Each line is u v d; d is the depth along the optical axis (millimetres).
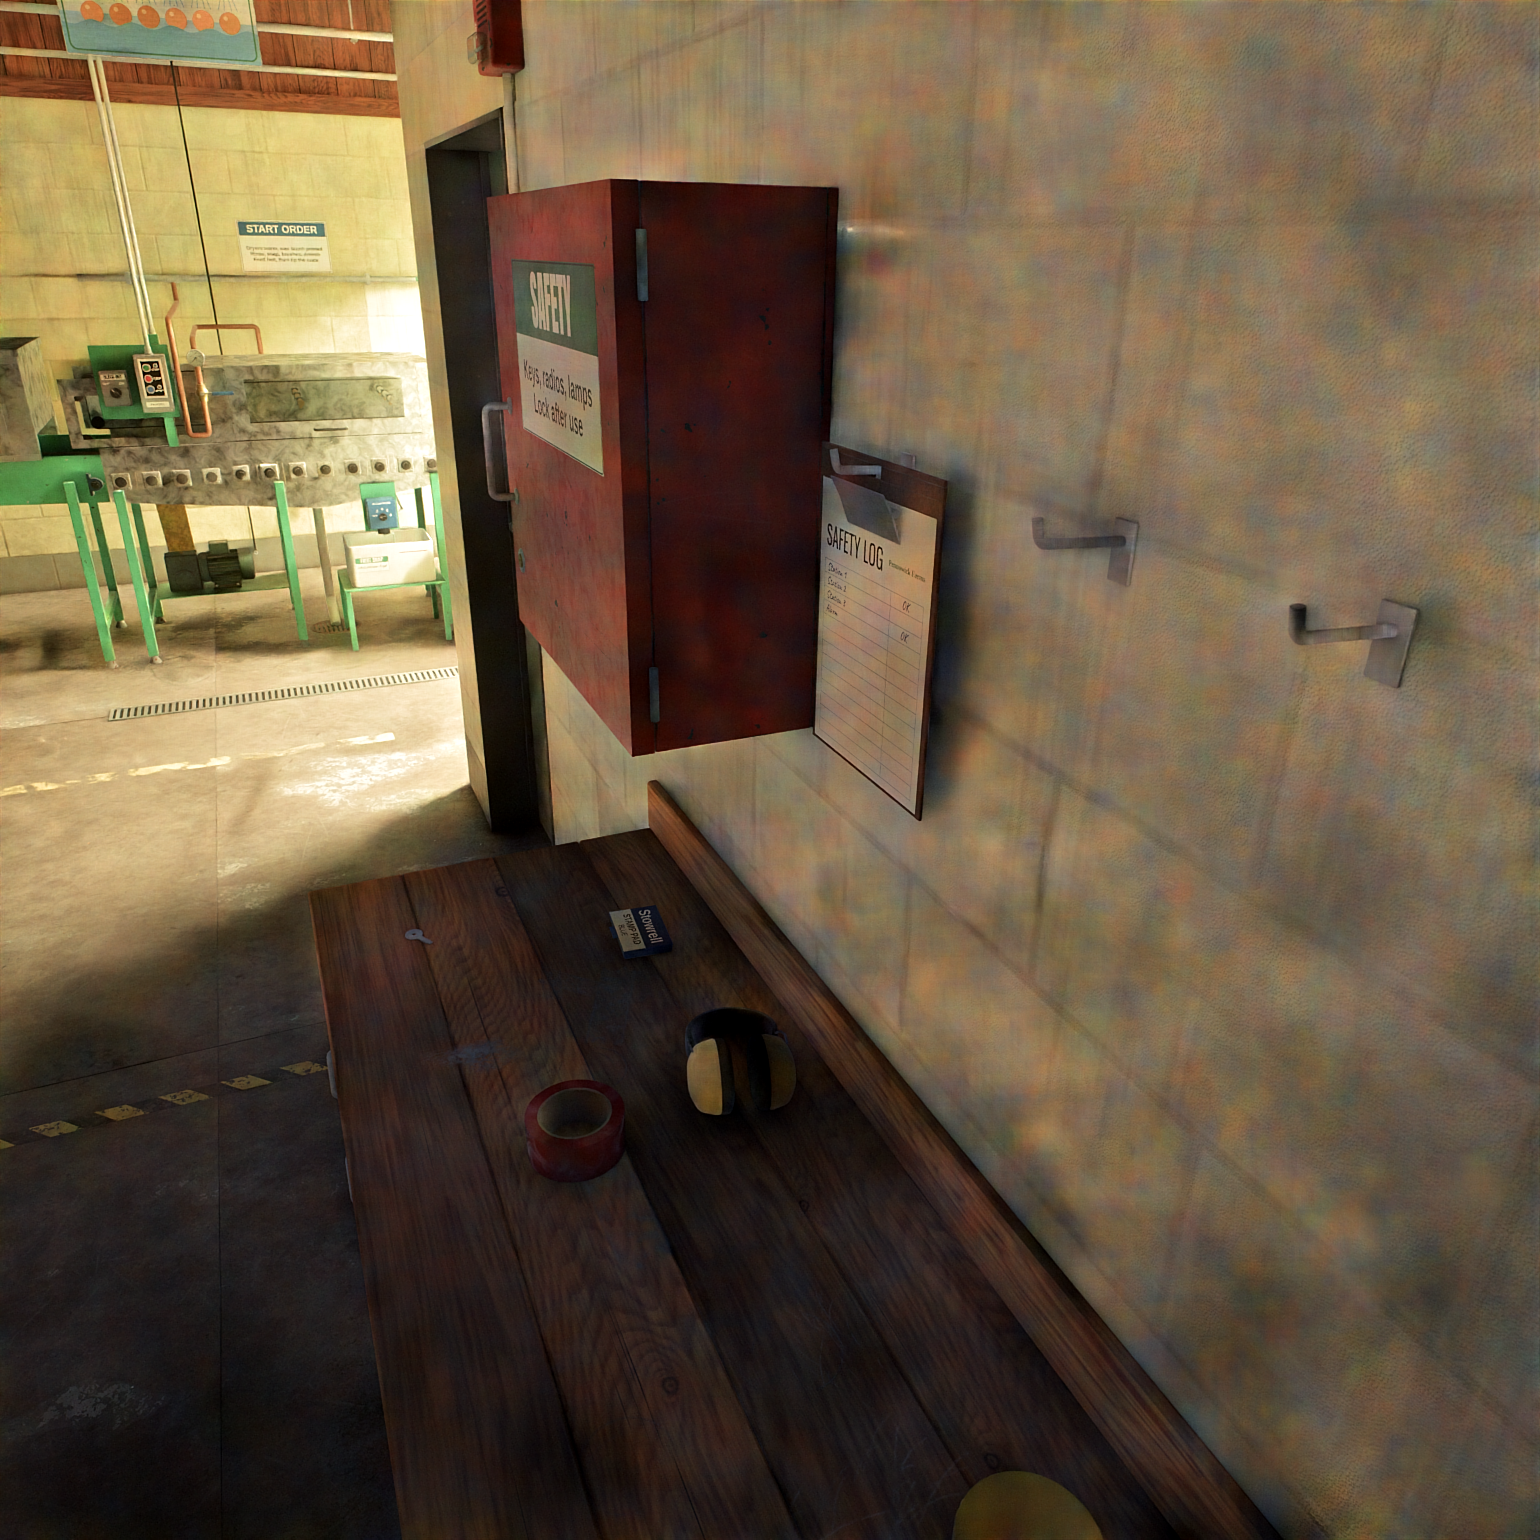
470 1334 1053
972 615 991
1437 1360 667
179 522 5729
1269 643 698
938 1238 1163
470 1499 914
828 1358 1035
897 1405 994
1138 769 825
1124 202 751
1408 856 632
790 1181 1231
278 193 6081
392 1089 1356
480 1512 905
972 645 998
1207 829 771
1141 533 785
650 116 1502
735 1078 1383
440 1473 933
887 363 1055
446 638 5662
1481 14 528
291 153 6037
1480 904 598
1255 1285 797
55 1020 2863
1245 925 753
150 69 5697
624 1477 932
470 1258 1132
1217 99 671
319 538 5793
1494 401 550
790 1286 1106
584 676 1367
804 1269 1125
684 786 1819
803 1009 1445
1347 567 639
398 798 4035
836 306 1126
